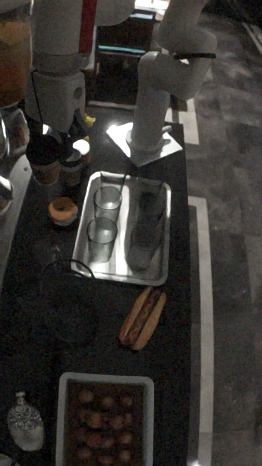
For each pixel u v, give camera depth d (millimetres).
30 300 701
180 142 1030
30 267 742
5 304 686
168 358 677
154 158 959
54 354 648
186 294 762
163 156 970
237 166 2305
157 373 657
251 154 2407
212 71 3044
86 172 911
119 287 749
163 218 853
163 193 899
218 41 3569
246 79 3088
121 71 2737
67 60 390
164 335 703
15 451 521
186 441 582
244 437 1349
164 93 820
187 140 2368
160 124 898
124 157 960
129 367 656
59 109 452
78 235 783
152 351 681
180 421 605
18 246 765
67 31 351
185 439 584
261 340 1642
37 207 829
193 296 1732
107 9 362
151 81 760
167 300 748
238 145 2437
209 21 3994
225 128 2527
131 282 740
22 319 676
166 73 721
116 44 2175
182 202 901
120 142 976
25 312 685
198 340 1607
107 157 951
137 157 951
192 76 696
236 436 1351
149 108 834
